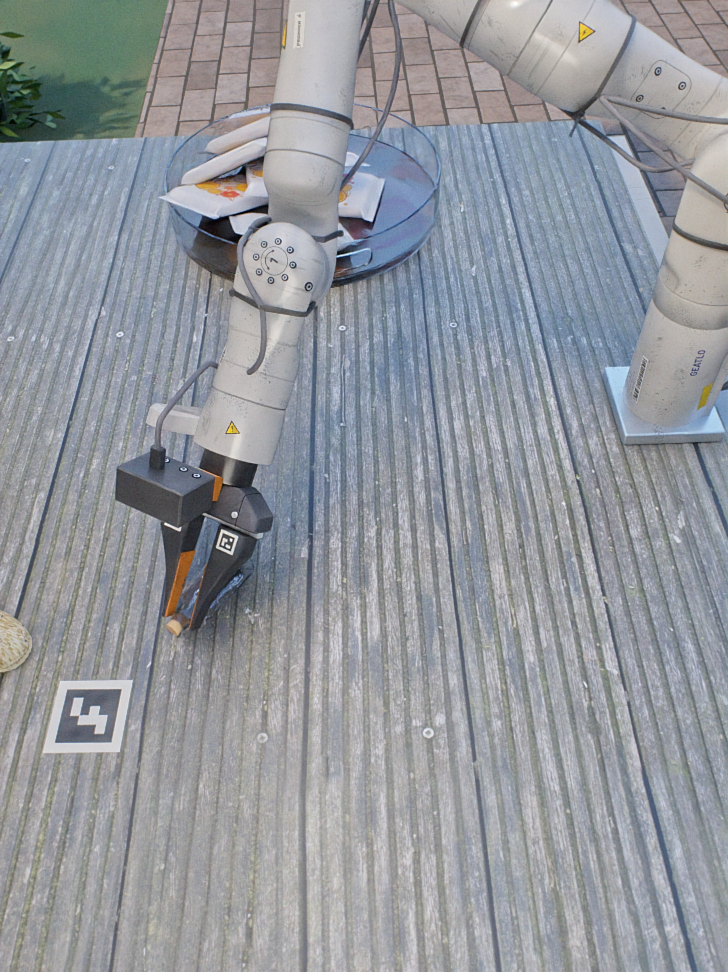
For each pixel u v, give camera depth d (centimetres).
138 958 63.7
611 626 80.3
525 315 109.4
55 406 101.3
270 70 327.0
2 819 70.5
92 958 63.8
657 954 62.8
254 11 362.5
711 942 63.2
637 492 90.5
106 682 78.2
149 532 89.0
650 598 82.1
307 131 69.3
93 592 84.5
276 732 74.6
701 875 66.2
